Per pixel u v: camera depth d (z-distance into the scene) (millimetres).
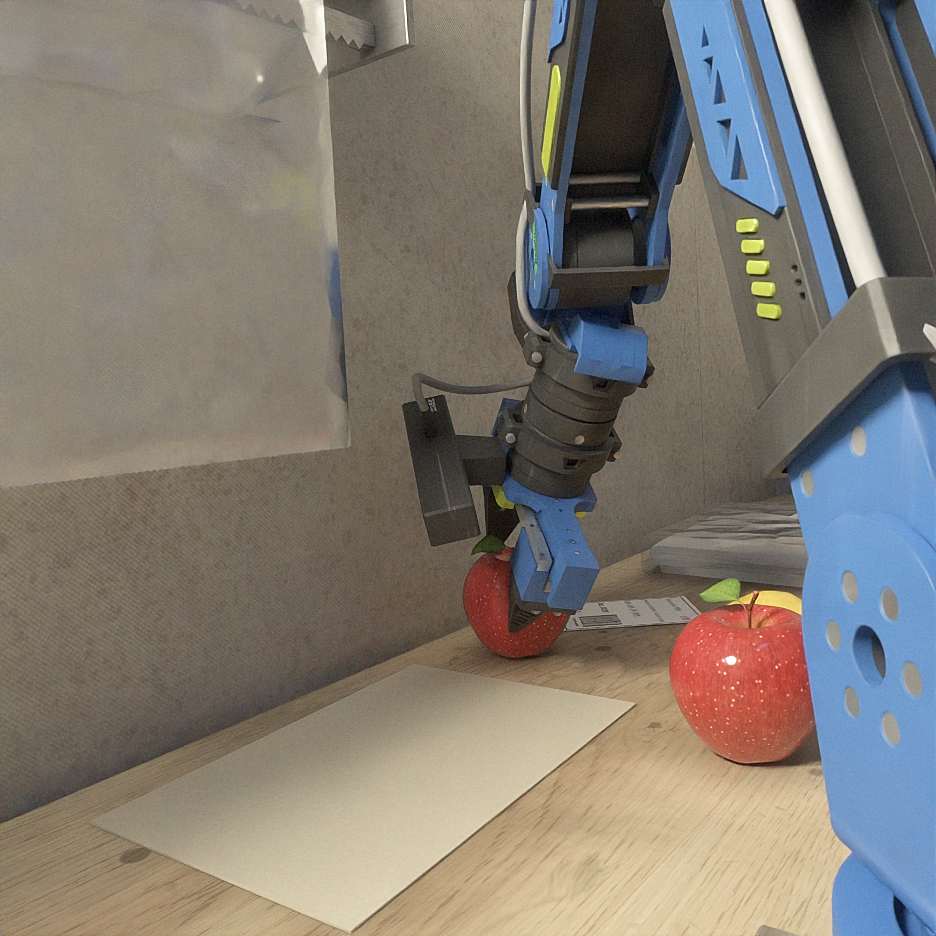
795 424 197
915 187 238
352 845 391
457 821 406
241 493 558
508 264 776
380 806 425
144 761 509
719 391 1141
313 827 409
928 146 239
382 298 654
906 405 165
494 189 758
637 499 971
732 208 227
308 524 602
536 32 803
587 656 628
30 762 458
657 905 337
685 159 435
